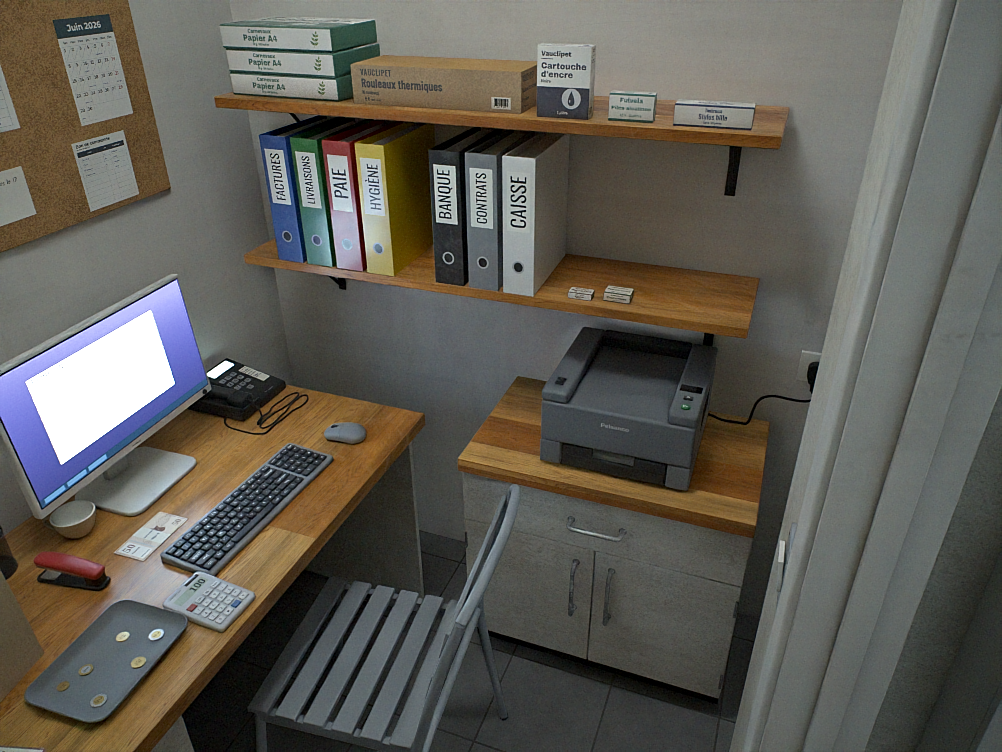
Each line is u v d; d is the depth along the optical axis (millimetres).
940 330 606
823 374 1074
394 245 1853
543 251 1786
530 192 1645
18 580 1528
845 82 1598
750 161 1740
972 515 1127
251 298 2318
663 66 1710
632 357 1955
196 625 1424
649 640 1987
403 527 2282
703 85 1699
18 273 1589
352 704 1590
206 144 2030
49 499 1532
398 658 1690
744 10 1602
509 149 1707
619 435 1745
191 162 1990
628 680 2173
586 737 2019
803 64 1610
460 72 1604
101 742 1217
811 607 795
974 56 524
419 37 1879
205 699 2129
